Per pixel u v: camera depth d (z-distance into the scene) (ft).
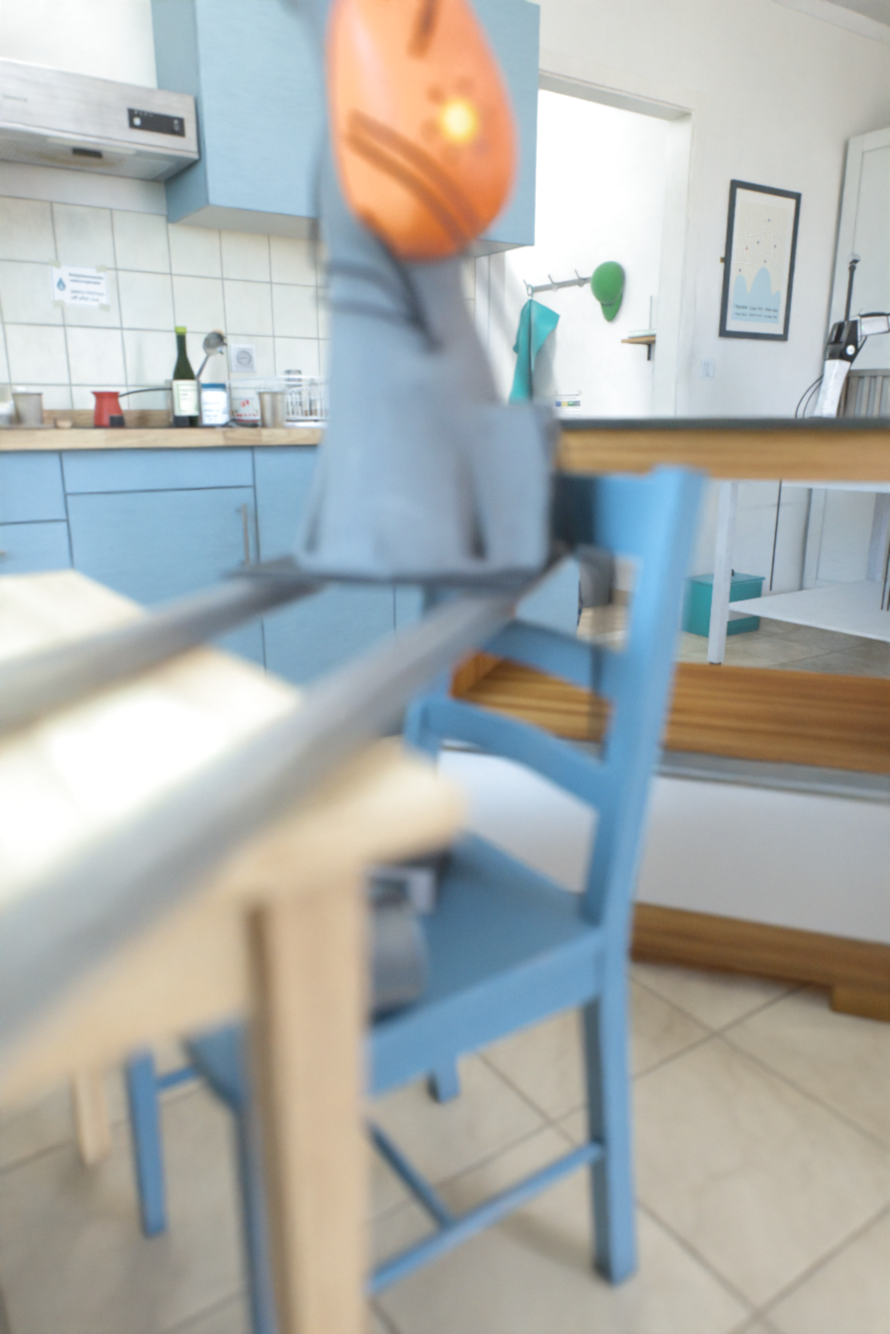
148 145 7.363
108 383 8.498
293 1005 1.542
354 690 1.646
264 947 1.514
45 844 1.278
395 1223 3.601
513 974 2.638
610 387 14.965
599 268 14.329
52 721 1.798
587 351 15.268
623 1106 3.117
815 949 4.799
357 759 1.591
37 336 8.088
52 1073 1.380
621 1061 3.055
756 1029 4.733
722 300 12.669
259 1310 2.373
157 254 8.492
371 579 2.665
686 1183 3.785
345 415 2.755
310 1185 1.658
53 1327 3.200
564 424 4.499
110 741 1.685
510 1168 3.862
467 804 5.282
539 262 15.888
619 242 14.345
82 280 8.188
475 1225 2.842
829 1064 4.477
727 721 5.083
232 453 7.353
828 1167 3.865
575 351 15.498
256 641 7.829
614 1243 3.268
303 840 1.329
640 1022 4.788
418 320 2.631
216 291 8.862
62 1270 3.412
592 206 14.692
